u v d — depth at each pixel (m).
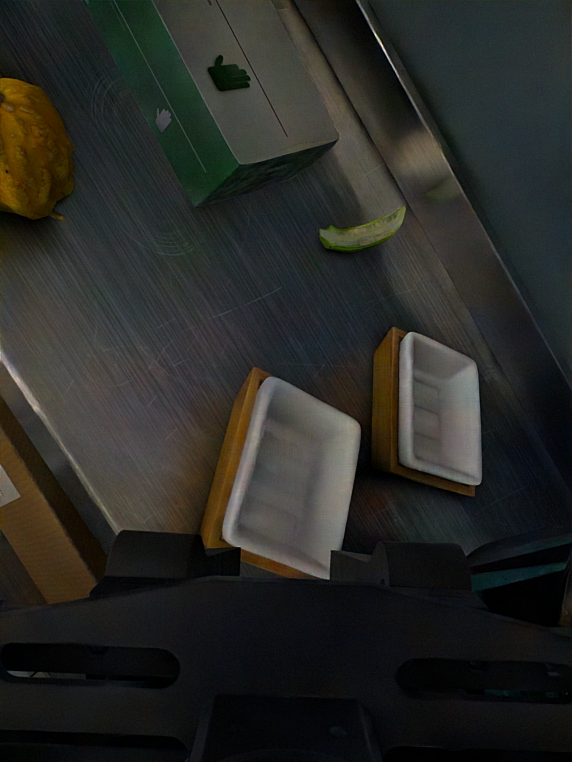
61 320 0.399
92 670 0.126
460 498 0.579
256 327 0.491
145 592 0.111
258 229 0.519
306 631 0.111
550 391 0.646
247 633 0.111
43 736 0.128
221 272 0.485
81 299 0.411
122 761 0.126
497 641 0.111
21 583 0.862
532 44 0.544
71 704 0.111
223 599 0.111
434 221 0.640
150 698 0.111
